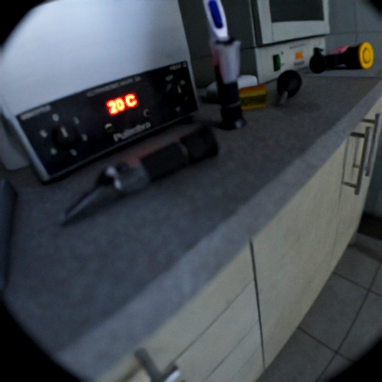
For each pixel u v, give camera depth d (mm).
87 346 93
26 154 225
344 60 521
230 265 240
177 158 205
